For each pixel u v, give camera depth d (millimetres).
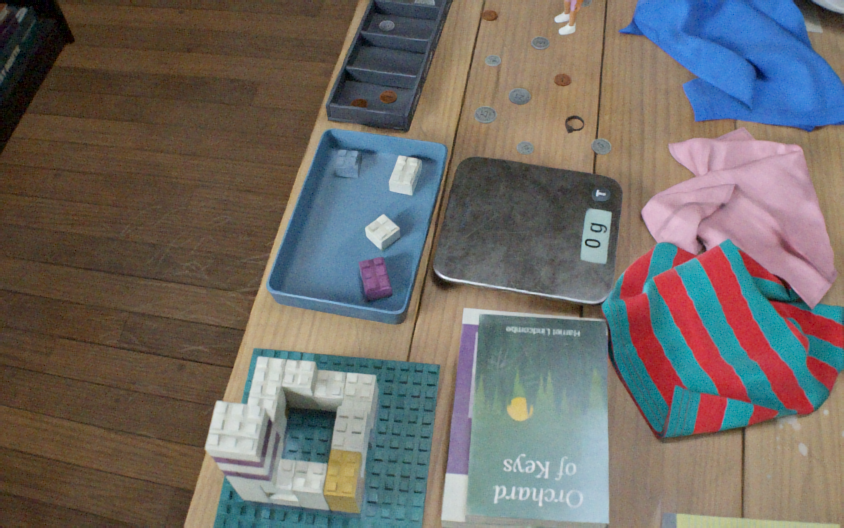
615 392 704
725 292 716
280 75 1970
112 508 1417
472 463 630
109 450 1476
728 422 669
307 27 2059
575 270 749
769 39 887
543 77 905
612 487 659
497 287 743
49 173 1840
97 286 1668
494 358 677
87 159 1856
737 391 685
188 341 1592
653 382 704
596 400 653
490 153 849
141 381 1550
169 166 1832
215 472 679
